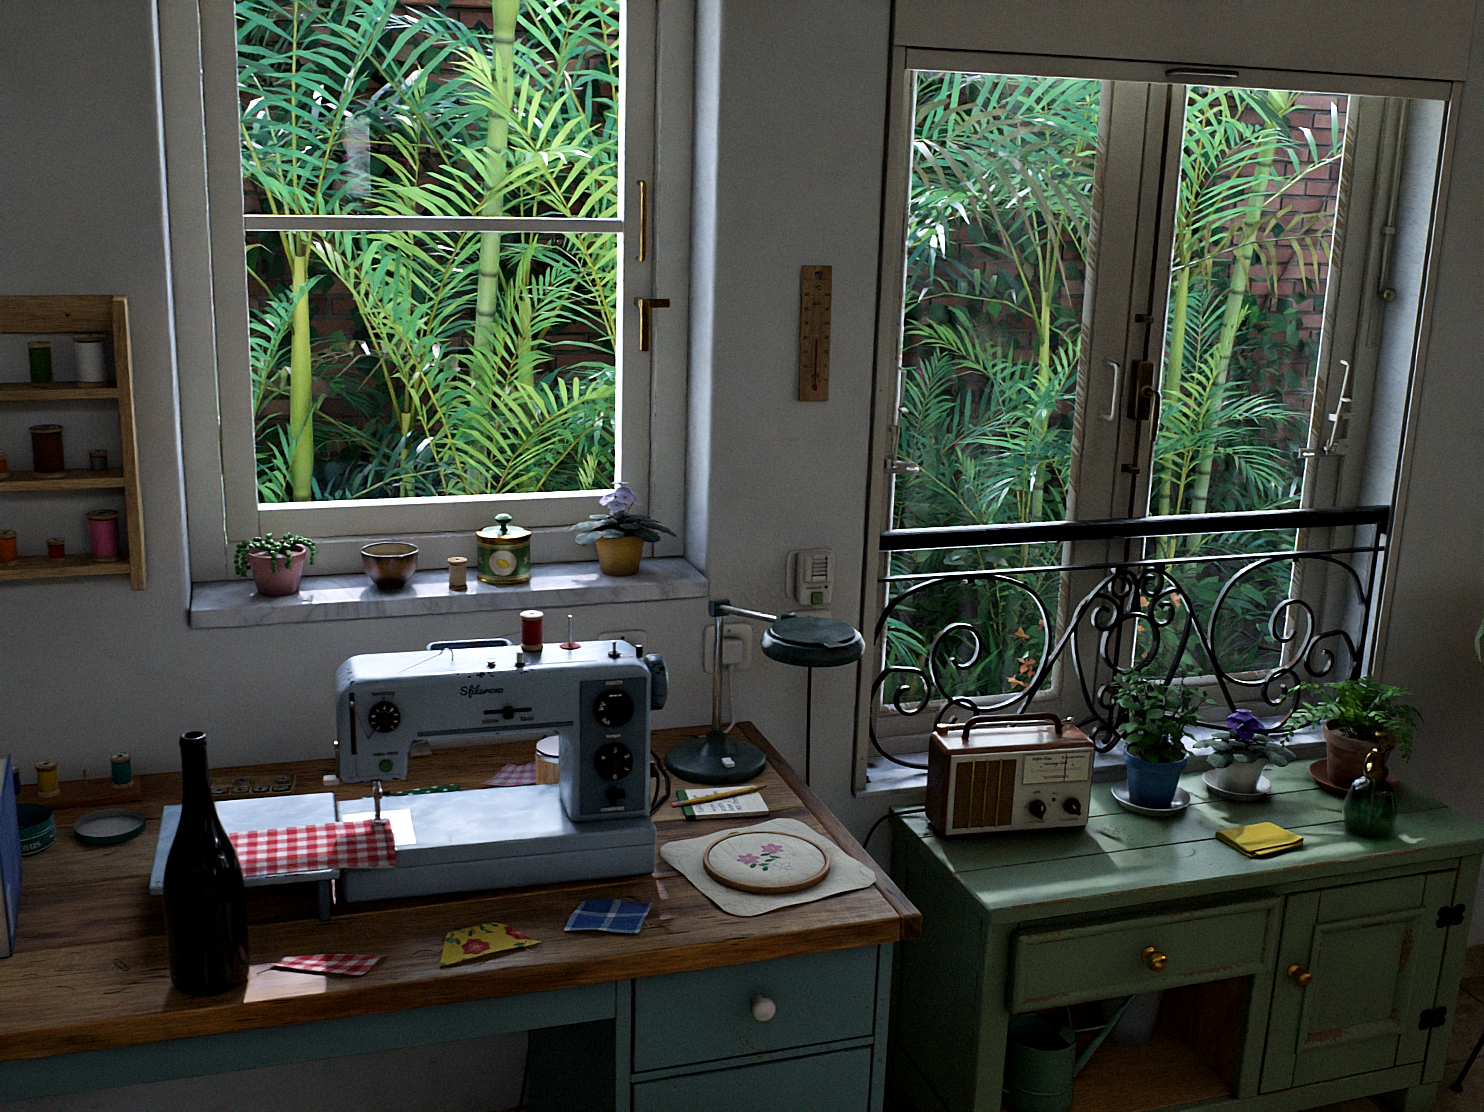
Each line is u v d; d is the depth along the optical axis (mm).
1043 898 2405
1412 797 2827
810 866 2055
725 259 2403
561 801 2078
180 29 2197
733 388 2462
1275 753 2780
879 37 2389
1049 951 2425
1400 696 3065
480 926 1886
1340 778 2845
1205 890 2487
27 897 1921
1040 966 2427
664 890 2001
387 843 1935
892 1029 2792
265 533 2440
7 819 1842
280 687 2357
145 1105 2461
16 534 2141
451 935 1860
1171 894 2467
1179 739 2691
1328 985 2667
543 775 2160
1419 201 2865
